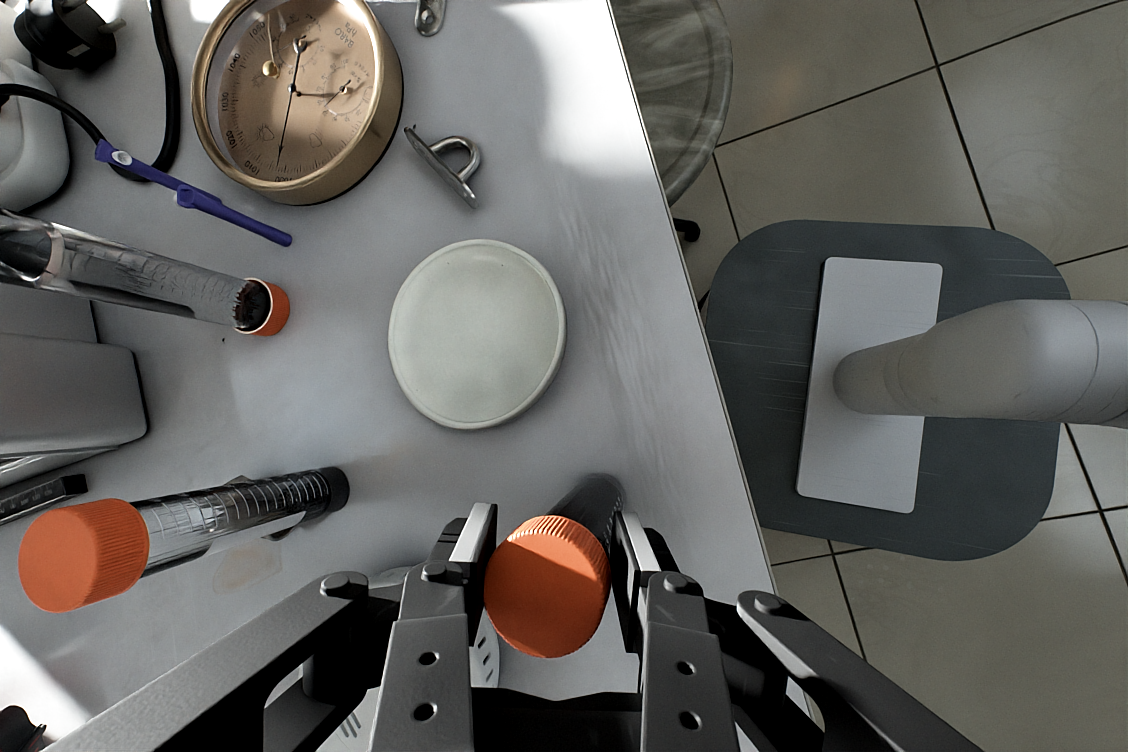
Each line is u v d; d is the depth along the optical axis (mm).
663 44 483
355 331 263
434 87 260
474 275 239
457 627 71
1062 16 856
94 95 311
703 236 968
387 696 57
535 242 243
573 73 243
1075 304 310
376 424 257
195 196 218
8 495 309
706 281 963
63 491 285
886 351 493
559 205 241
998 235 599
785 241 651
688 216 977
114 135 306
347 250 266
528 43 249
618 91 237
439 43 260
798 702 207
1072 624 810
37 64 323
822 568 891
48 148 296
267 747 75
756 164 953
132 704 60
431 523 247
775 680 86
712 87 469
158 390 289
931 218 882
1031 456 580
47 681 295
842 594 882
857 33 925
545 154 244
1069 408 307
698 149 469
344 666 84
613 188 235
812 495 620
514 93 249
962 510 592
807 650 79
